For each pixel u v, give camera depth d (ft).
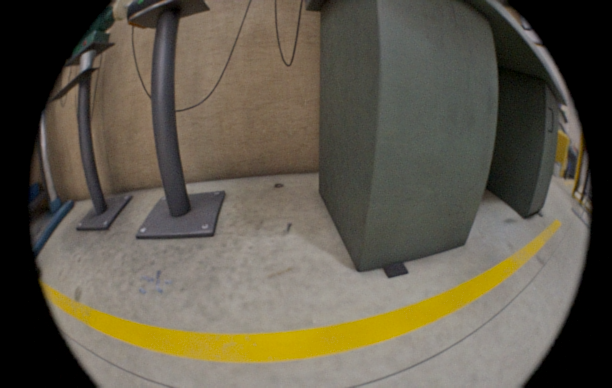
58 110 1.600
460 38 0.977
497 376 0.612
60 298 0.790
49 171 1.718
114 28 1.461
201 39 2.333
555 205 2.781
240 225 2.385
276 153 3.457
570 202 2.967
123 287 1.378
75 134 2.179
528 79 1.554
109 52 1.736
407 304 1.462
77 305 0.901
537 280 1.243
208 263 1.841
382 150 1.324
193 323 1.267
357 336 1.261
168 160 2.057
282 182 3.373
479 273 1.613
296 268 1.850
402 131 1.285
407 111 1.227
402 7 0.865
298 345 1.210
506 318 1.055
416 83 1.144
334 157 2.191
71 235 1.789
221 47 2.491
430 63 1.081
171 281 1.587
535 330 0.742
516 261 1.615
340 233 2.204
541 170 1.902
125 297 1.288
